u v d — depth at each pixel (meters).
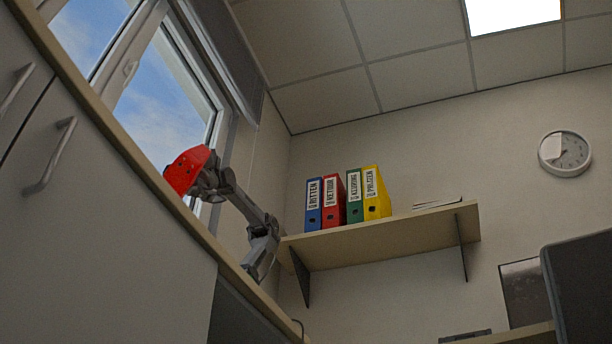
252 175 2.234
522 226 1.967
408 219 1.887
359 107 2.771
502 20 2.245
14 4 0.443
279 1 2.257
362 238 1.996
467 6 2.205
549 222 1.921
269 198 2.382
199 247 0.788
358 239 2.002
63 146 0.471
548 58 2.407
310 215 2.080
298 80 2.639
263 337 1.068
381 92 2.679
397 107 2.758
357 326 1.954
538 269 1.600
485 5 2.189
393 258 2.114
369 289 2.057
